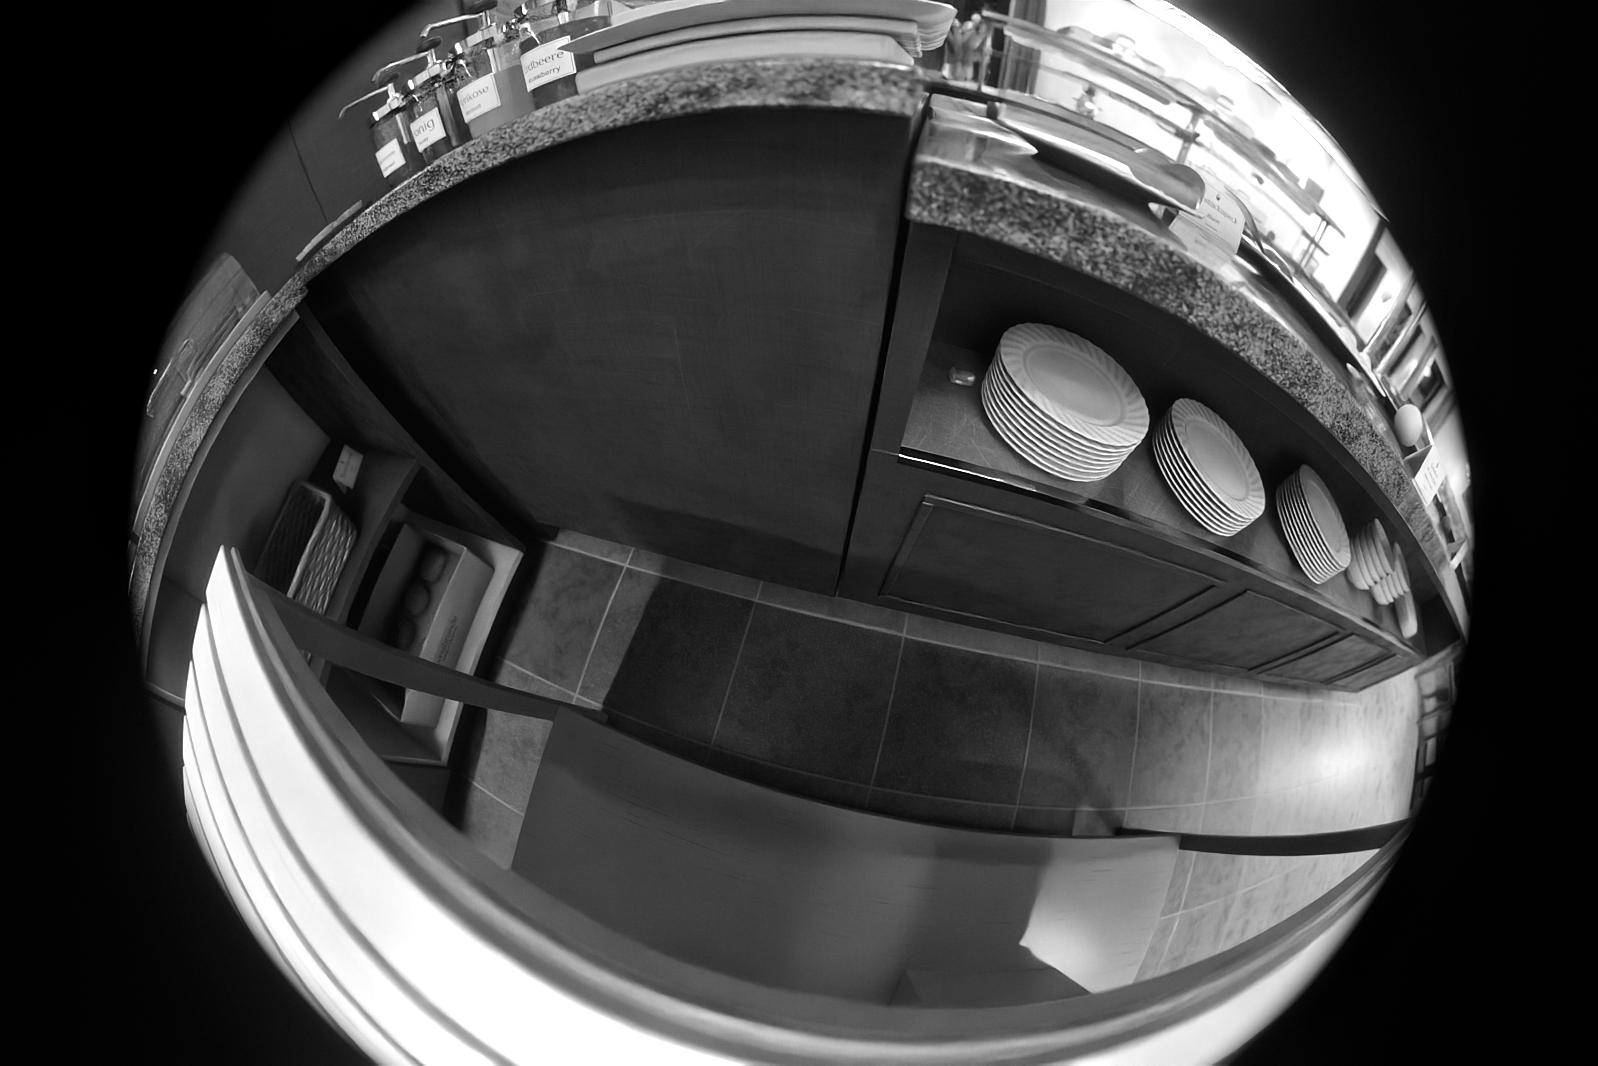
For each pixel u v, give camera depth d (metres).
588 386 0.426
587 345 0.366
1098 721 0.787
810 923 0.464
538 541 1.003
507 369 0.419
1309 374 0.114
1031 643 0.880
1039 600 0.613
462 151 0.128
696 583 0.953
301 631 0.172
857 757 0.785
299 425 0.477
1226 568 0.379
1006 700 0.826
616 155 0.184
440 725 0.668
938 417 0.436
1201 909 0.485
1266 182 1.158
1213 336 0.145
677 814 0.542
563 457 0.592
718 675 0.861
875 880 0.496
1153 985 0.057
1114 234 0.131
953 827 0.544
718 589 0.947
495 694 0.452
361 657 0.241
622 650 0.881
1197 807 0.643
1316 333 0.139
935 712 0.822
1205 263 0.120
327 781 0.059
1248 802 0.605
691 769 0.575
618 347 0.363
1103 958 0.369
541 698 0.575
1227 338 0.140
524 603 0.926
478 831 0.661
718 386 0.388
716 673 0.863
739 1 0.101
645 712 0.822
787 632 0.903
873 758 0.783
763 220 0.227
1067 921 0.425
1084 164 0.154
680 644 0.890
